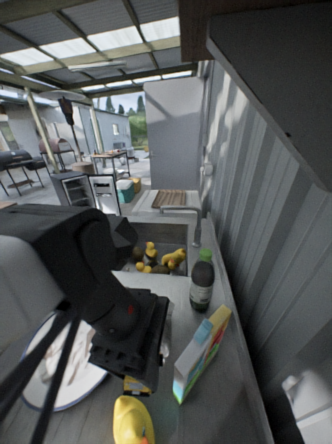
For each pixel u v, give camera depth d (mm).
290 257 344
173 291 545
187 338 421
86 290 115
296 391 311
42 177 5900
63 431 295
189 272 617
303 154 186
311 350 260
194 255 699
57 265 93
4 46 2723
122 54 2986
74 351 400
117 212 2686
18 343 423
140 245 1032
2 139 7809
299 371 295
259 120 516
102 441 283
